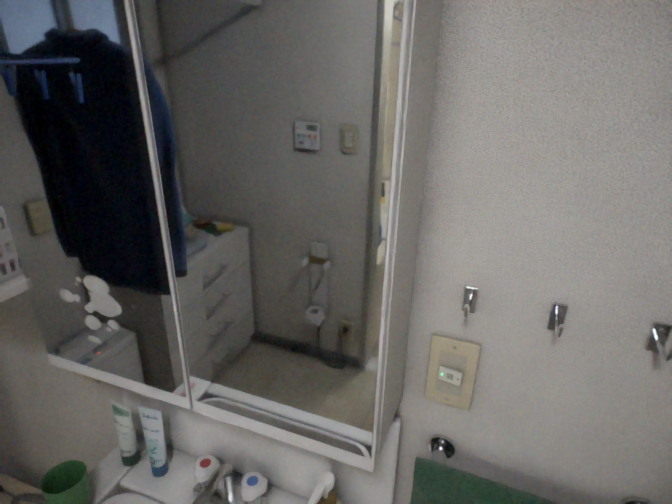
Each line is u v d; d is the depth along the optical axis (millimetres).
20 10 544
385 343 563
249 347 623
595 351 604
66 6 519
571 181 536
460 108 549
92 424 1138
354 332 548
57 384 1125
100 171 597
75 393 1112
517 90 520
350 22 415
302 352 591
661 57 465
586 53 485
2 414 1285
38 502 1266
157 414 894
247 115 488
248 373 643
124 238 629
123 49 513
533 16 489
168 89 512
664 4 449
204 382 686
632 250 541
